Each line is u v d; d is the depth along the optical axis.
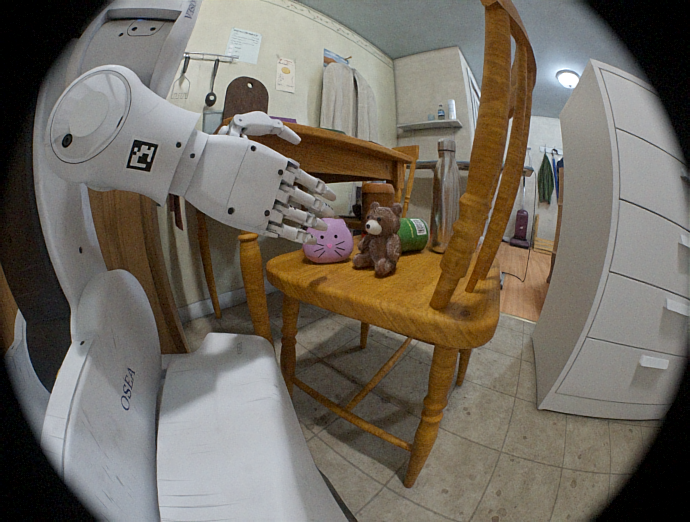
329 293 0.290
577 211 0.424
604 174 0.226
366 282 0.311
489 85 0.120
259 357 0.253
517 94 0.147
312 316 1.070
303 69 1.070
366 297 0.266
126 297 0.155
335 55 1.196
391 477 0.333
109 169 0.063
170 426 0.125
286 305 0.426
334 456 0.399
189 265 0.923
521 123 0.159
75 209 0.086
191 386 0.184
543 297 1.113
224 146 0.137
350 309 0.275
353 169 0.646
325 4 0.827
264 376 0.223
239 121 0.156
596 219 0.295
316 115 1.268
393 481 0.322
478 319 0.203
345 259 0.419
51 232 0.053
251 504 0.080
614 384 0.206
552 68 0.826
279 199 0.194
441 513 0.214
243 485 0.094
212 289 0.945
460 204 0.185
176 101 0.629
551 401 0.370
